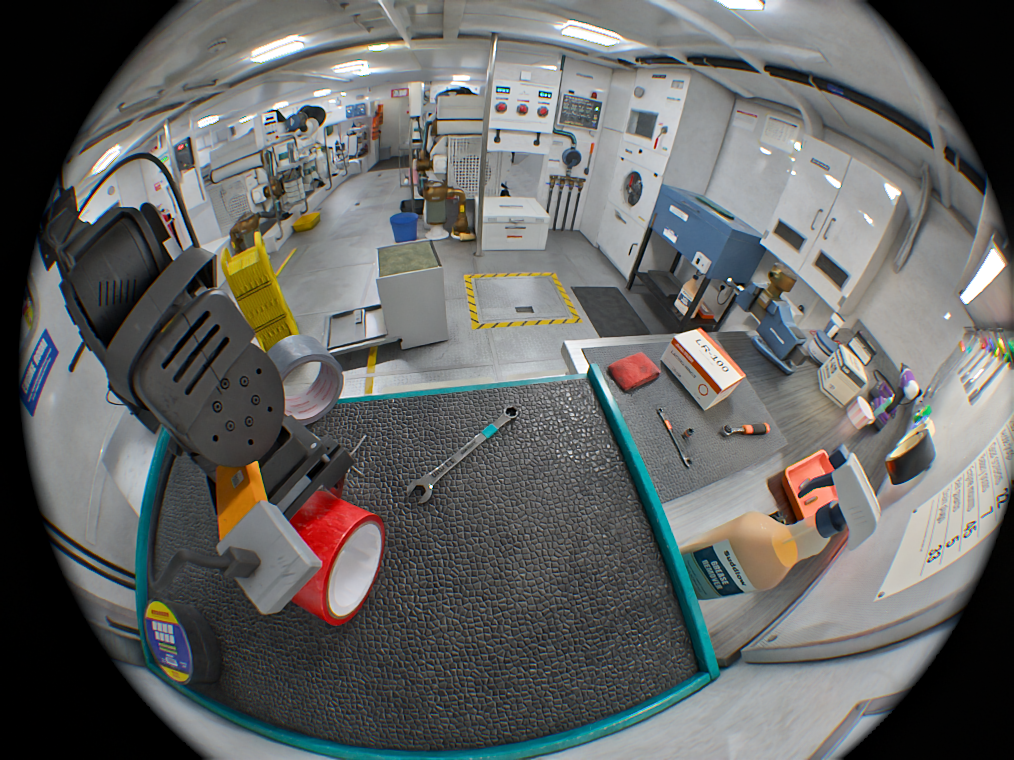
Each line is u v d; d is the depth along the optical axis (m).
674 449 0.473
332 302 2.013
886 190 0.486
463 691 0.172
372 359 1.688
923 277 0.494
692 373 0.548
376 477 0.311
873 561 0.133
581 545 0.288
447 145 2.603
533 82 1.845
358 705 0.136
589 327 2.110
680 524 0.386
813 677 0.068
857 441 0.519
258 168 2.052
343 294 2.089
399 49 1.537
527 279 2.444
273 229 2.531
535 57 2.009
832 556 0.247
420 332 1.722
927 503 0.100
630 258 2.467
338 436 0.336
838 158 0.682
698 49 0.800
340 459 0.190
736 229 1.359
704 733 0.083
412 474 0.321
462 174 2.722
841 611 0.110
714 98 1.329
